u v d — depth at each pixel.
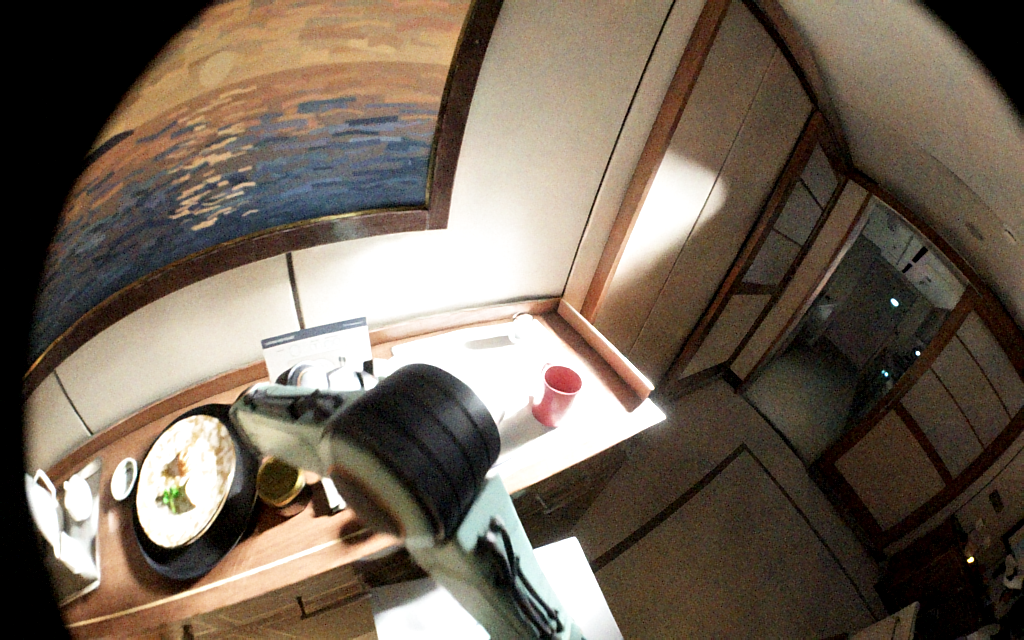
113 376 0.202
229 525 0.324
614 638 0.572
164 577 0.203
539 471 0.593
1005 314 0.654
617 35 0.377
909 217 1.077
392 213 0.472
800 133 0.878
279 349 0.441
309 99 0.231
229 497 0.349
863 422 1.814
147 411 0.304
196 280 0.282
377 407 0.109
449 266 0.668
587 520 1.525
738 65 0.514
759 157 0.896
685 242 1.102
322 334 0.483
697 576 1.463
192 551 0.261
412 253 0.589
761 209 1.188
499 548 0.145
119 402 0.234
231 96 0.128
